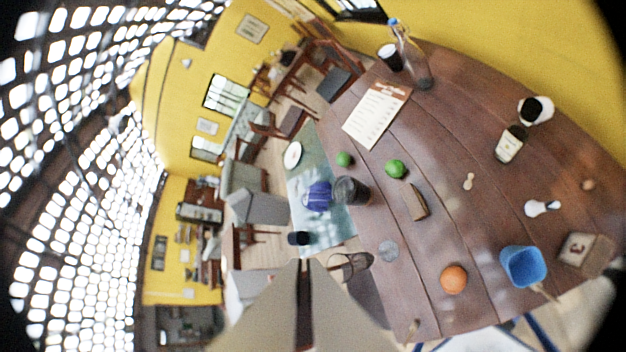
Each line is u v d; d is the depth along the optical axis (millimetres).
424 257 304
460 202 277
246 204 1685
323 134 771
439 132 357
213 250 2541
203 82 3258
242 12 2285
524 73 180
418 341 209
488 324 120
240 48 2946
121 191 2411
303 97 2820
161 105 3172
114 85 991
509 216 175
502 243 171
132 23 816
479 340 138
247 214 1694
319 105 2304
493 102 234
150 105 3000
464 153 292
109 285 1289
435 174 346
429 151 373
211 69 3086
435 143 362
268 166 3124
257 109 3380
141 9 754
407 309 275
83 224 1113
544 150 127
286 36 3021
